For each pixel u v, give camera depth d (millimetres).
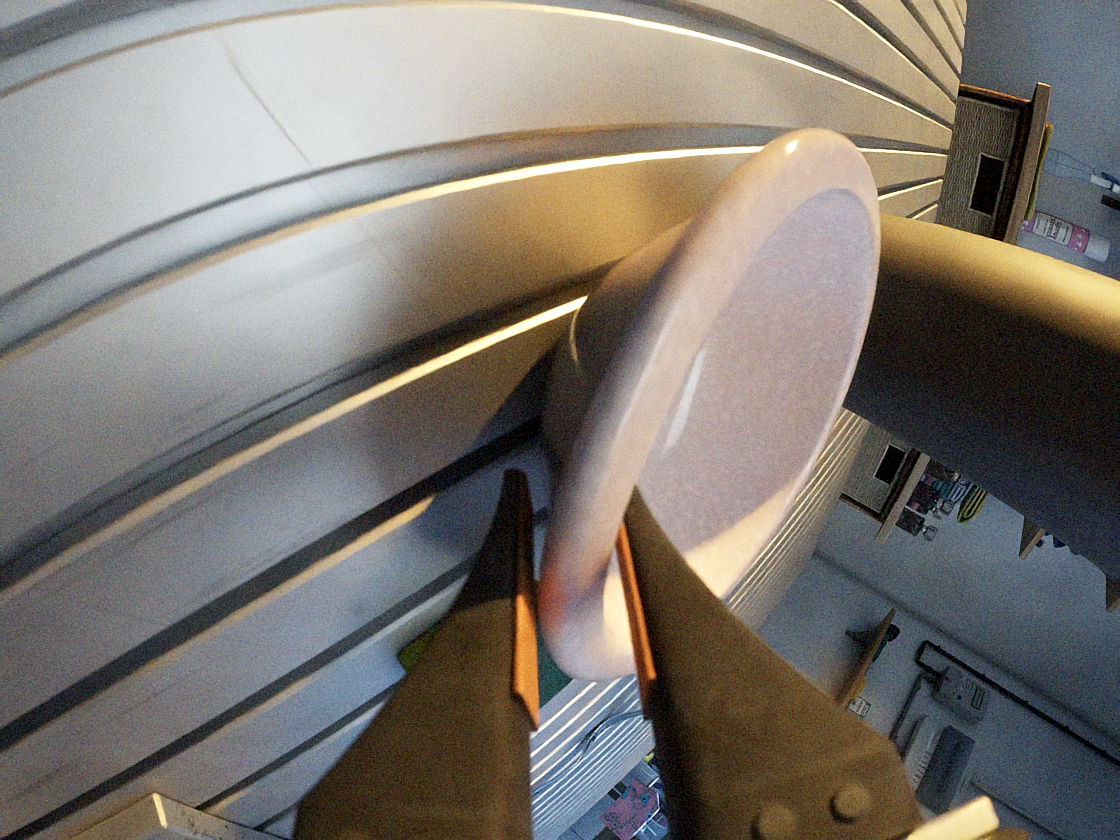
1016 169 534
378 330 98
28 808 58
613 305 97
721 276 69
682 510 187
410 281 98
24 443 52
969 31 660
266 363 83
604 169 120
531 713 65
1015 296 208
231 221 75
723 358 187
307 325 86
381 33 67
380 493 117
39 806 61
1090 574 896
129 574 75
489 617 70
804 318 166
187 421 75
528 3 92
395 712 57
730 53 131
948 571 1322
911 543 1412
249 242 72
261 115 62
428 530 135
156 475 83
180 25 50
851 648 1426
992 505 1129
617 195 128
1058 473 196
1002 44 618
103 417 63
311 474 101
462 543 148
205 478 83
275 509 97
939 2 280
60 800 67
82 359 56
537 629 159
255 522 94
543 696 194
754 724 51
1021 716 1061
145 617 80
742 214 66
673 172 139
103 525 70
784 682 55
